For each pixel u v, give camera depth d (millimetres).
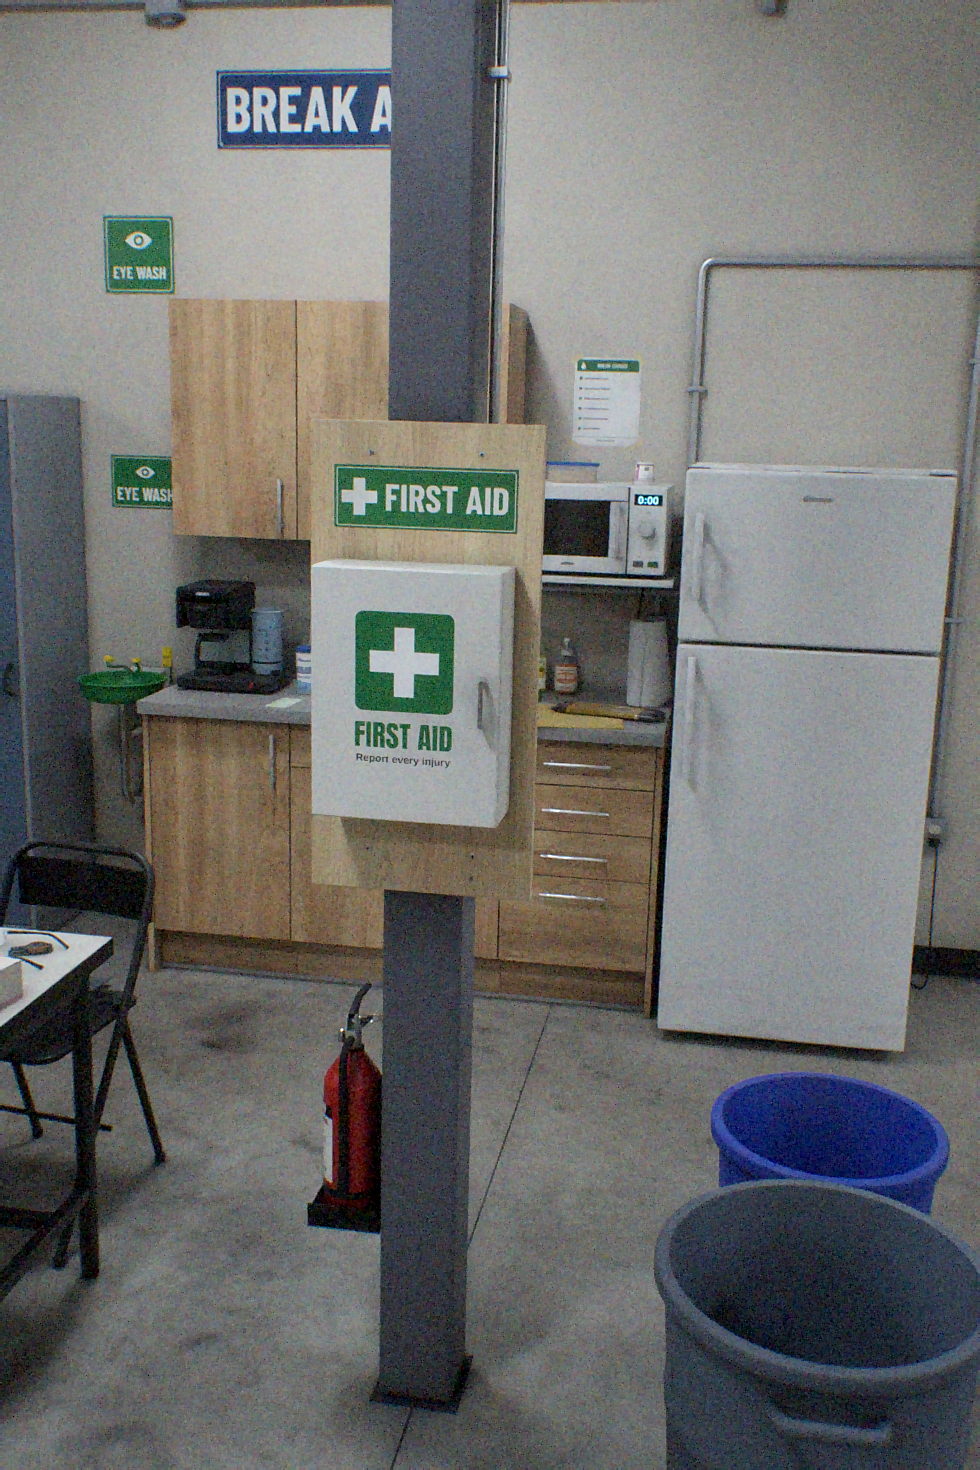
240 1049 4035
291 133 4533
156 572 4918
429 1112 2476
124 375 4793
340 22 4441
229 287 4671
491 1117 3680
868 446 4432
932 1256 2109
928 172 4244
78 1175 2899
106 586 4960
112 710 5053
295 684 4692
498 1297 2923
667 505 4192
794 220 4334
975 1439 2551
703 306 4412
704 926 4060
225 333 4379
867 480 3733
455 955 2408
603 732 4116
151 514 4878
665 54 4300
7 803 4683
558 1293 2942
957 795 4607
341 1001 4387
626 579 4209
